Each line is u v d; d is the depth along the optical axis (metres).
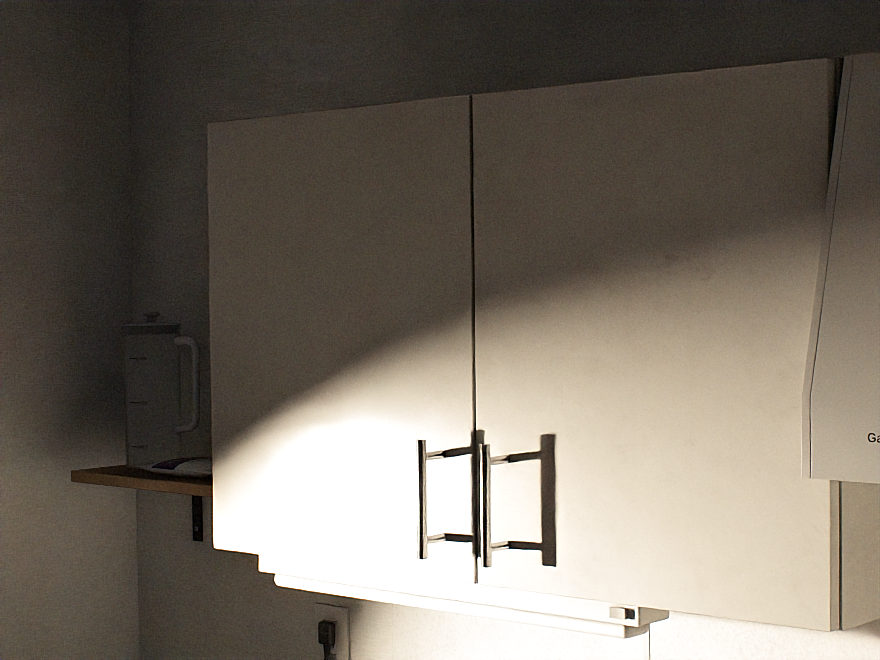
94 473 2.628
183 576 2.818
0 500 2.687
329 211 2.083
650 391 1.783
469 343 1.943
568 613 1.905
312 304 2.107
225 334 2.213
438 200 1.967
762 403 1.696
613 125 1.804
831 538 1.652
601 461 1.827
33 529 2.735
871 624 2.000
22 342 2.716
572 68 2.270
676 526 1.767
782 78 1.671
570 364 1.850
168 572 2.843
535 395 1.883
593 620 1.884
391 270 2.018
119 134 2.859
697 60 2.142
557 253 1.858
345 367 2.072
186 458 2.574
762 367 1.695
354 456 2.067
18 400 2.711
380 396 2.036
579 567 1.850
